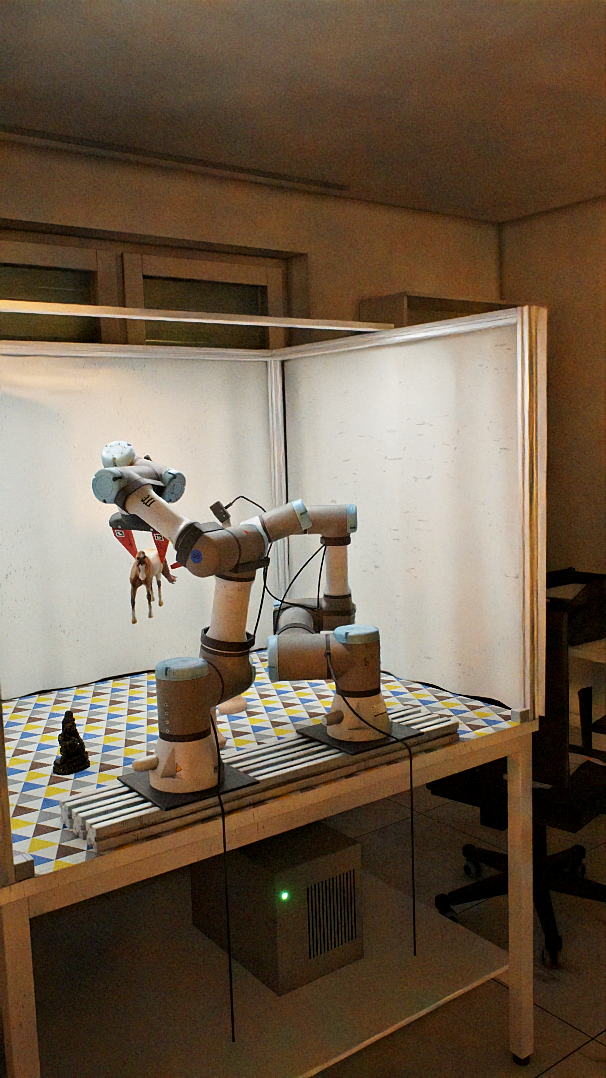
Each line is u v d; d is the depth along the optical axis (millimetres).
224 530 1551
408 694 2204
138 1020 1911
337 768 1683
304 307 3876
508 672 2066
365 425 2406
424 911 2309
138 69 2497
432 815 3444
